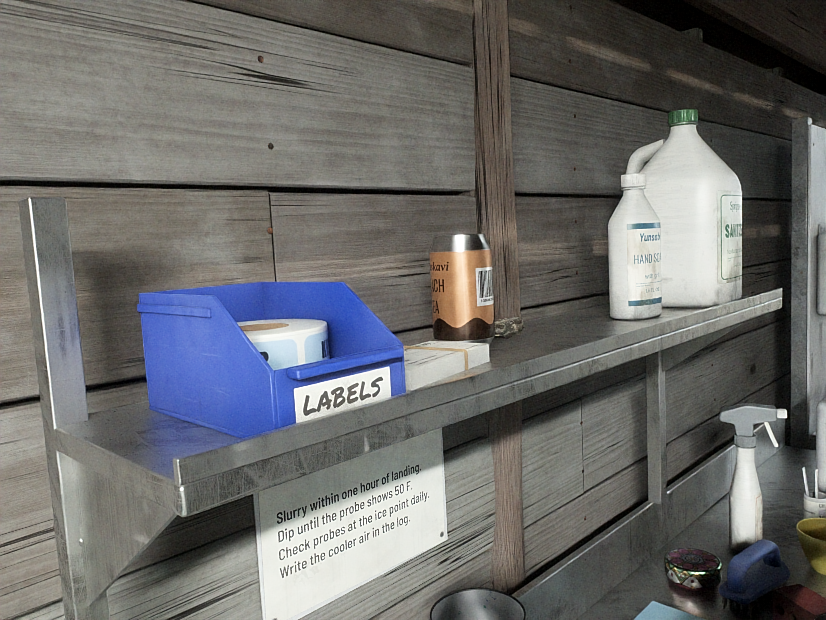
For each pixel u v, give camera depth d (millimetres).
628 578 1148
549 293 1137
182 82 658
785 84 2021
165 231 651
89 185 805
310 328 467
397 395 454
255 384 400
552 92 1124
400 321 885
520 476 1075
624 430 1349
